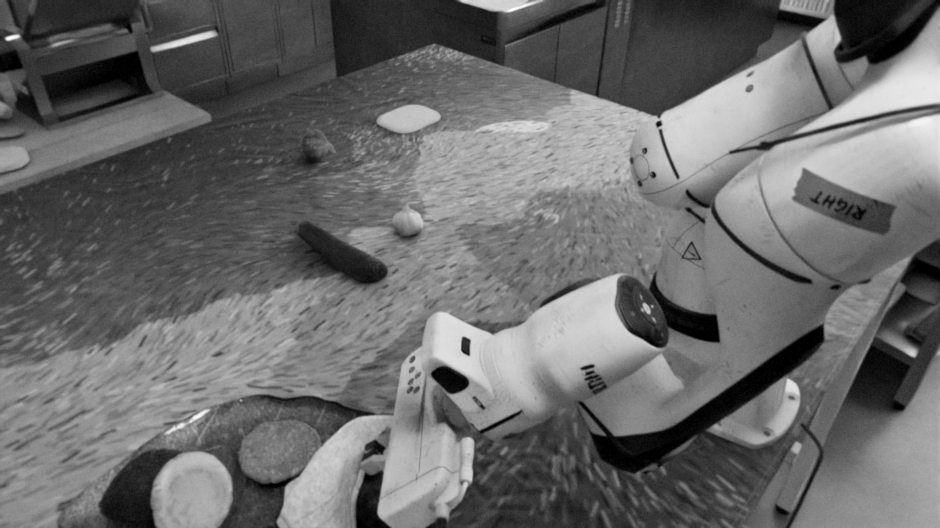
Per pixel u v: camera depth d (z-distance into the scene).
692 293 0.832
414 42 2.683
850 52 0.446
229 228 1.218
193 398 0.901
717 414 0.573
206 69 3.722
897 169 0.407
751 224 0.479
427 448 0.631
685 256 0.816
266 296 1.071
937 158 0.397
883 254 0.441
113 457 0.824
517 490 0.800
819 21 5.132
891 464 1.971
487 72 1.836
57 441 0.841
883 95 0.424
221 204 1.281
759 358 0.524
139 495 0.710
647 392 0.639
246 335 0.999
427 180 1.370
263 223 1.233
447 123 1.580
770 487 1.900
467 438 0.621
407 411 0.689
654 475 0.821
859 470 1.952
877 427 2.079
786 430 0.877
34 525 0.750
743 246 0.486
